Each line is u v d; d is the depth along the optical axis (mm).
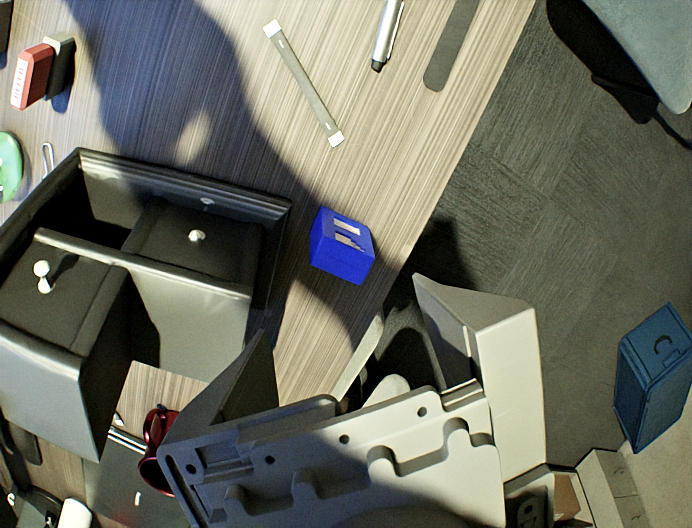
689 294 1492
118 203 346
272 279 403
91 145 334
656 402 1372
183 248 309
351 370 871
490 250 1291
